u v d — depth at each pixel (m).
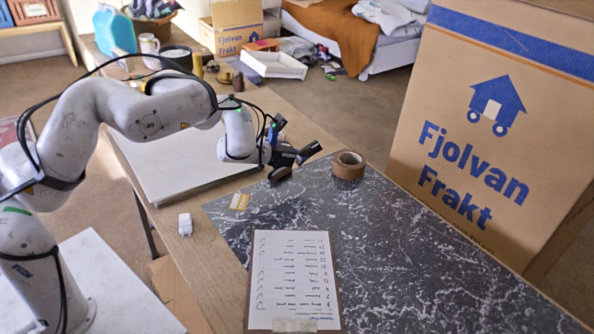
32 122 2.801
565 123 0.929
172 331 0.822
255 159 1.066
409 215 1.153
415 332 0.858
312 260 0.995
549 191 1.016
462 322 0.883
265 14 4.456
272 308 0.881
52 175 0.628
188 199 1.161
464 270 1.001
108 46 1.995
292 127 1.515
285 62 3.754
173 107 0.674
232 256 1.001
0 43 3.446
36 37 3.579
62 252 0.970
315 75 3.695
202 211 1.125
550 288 1.883
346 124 3.007
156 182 1.173
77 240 1.003
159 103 0.653
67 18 3.566
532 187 1.051
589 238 2.165
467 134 1.163
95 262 0.951
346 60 3.639
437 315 0.894
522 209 1.097
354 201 1.189
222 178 1.212
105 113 0.659
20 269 0.643
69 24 3.594
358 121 3.053
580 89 0.880
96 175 2.374
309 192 1.212
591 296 1.858
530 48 0.938
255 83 3.393
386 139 2.866
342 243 1.053
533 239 1.099
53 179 0.619
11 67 3.493
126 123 0.627
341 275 0.969
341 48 3.632
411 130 1.343
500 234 1.185
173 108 0.674
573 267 1.994
